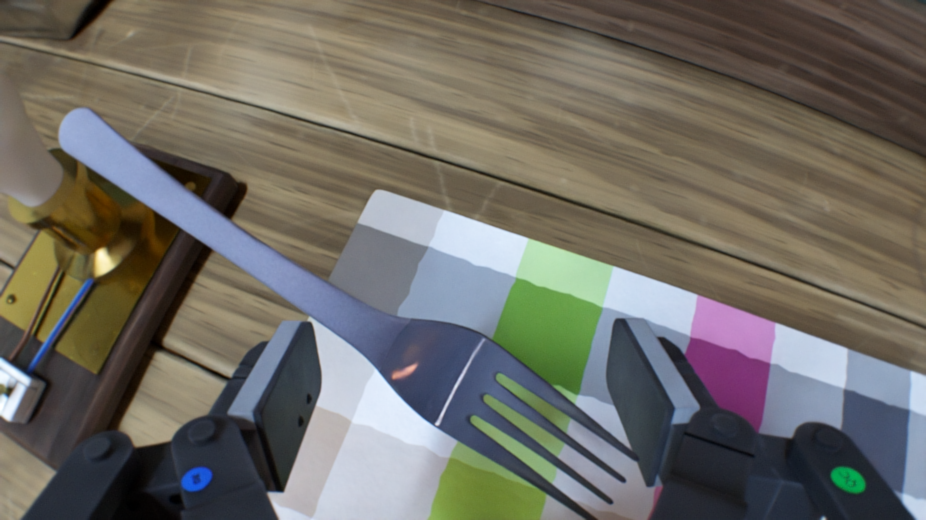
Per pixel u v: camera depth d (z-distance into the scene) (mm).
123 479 71
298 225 252
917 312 243
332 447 208
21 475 193
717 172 274
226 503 61
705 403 96
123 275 218
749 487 79
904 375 227
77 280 216
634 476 207
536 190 269
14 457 196
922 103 256
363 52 302
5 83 142
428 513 199
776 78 290
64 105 283
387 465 206
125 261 218
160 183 125
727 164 276
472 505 201
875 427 216
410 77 294
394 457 208
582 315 237
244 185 261
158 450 81
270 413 92
